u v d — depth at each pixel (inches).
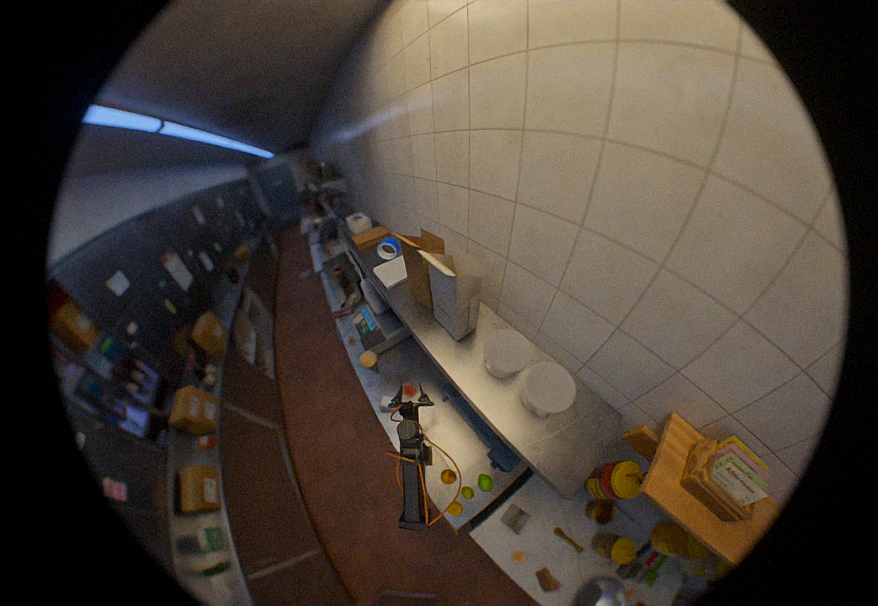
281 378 70.32
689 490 4.35
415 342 46.38
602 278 11.98
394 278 30.16
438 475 25.22
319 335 89.91
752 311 3.97
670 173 5.94
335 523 33.02
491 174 15.93
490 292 24.00
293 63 19.75
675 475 5.65
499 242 19.14
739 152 2.65
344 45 19.60
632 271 9.95
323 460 48.05
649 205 7.61
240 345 57.47
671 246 7.37
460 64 11.50
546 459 12.10
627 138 6.85
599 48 4.86
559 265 14.68
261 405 46.99
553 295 16.40
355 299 56.67
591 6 3.36
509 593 18.16
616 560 7.91
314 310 103.48
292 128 74.86
